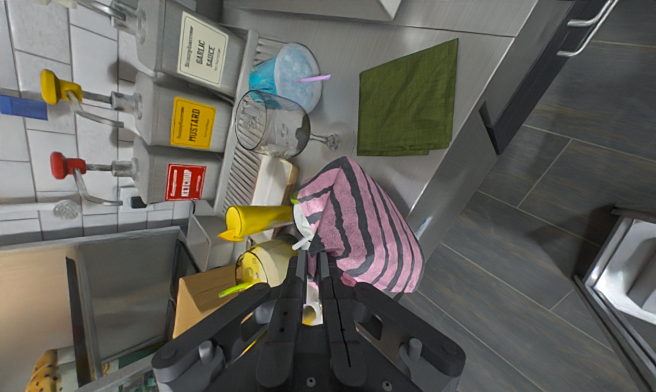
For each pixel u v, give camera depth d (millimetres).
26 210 524
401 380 81
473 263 1063
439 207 536
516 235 954
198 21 418
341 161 254
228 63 487
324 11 344
